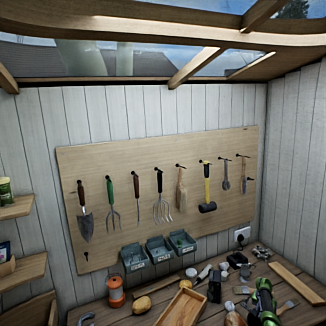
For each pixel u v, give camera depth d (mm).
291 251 1418
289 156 1339
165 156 1209
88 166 1055
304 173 1263
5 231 978
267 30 683
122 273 1264
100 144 1056
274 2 539
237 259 1462
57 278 1117
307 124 1206
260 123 1452
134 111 1101
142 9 522
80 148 1024
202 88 1228
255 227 1642
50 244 1069
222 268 1374
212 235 1484
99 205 1116
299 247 1361
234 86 1311
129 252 1237
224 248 1555
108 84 1065
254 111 1413
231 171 1421
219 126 1327
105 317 1118
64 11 465
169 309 1109
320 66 1113
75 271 1148
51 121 964
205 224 1424
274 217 1513
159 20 547
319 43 790
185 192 1311
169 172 1240
